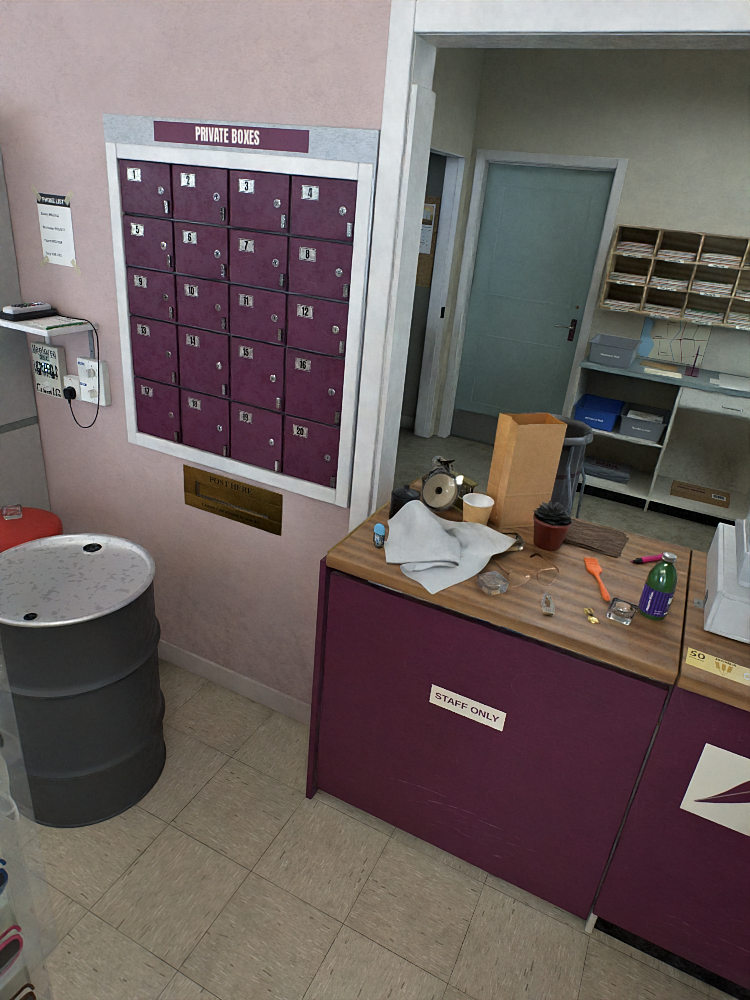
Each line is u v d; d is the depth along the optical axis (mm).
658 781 1499
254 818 2009
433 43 1500
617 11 1255
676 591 1668
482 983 1642
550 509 1782
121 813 1984
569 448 3123
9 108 2013
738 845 1465
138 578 1863
